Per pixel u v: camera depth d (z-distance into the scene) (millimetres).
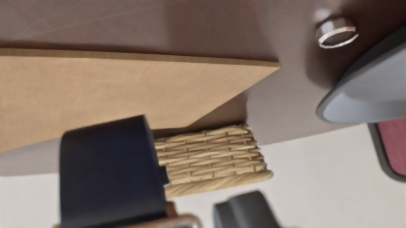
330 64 239
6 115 201
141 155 73
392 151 836
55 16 126
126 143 74
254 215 57
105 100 219
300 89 292
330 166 1794
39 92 184
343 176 1786
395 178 850
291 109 365
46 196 1596
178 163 360
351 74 202
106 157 72
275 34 177
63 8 122
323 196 1744
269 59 210
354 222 1721
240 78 224
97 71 173
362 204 1753
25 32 132
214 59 192
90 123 264
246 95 281
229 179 345
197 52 182
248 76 222
